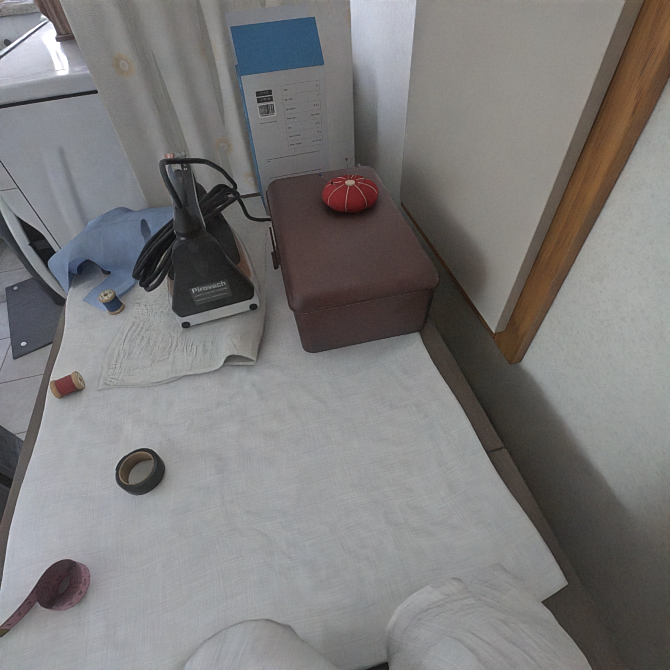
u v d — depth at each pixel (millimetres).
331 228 513
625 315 350
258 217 729
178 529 377
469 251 532
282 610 330
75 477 416
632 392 360
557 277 406
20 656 314
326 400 466
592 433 423
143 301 587
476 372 666
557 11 306
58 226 899
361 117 975
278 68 564
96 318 574
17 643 319
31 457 433
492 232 469
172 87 700
